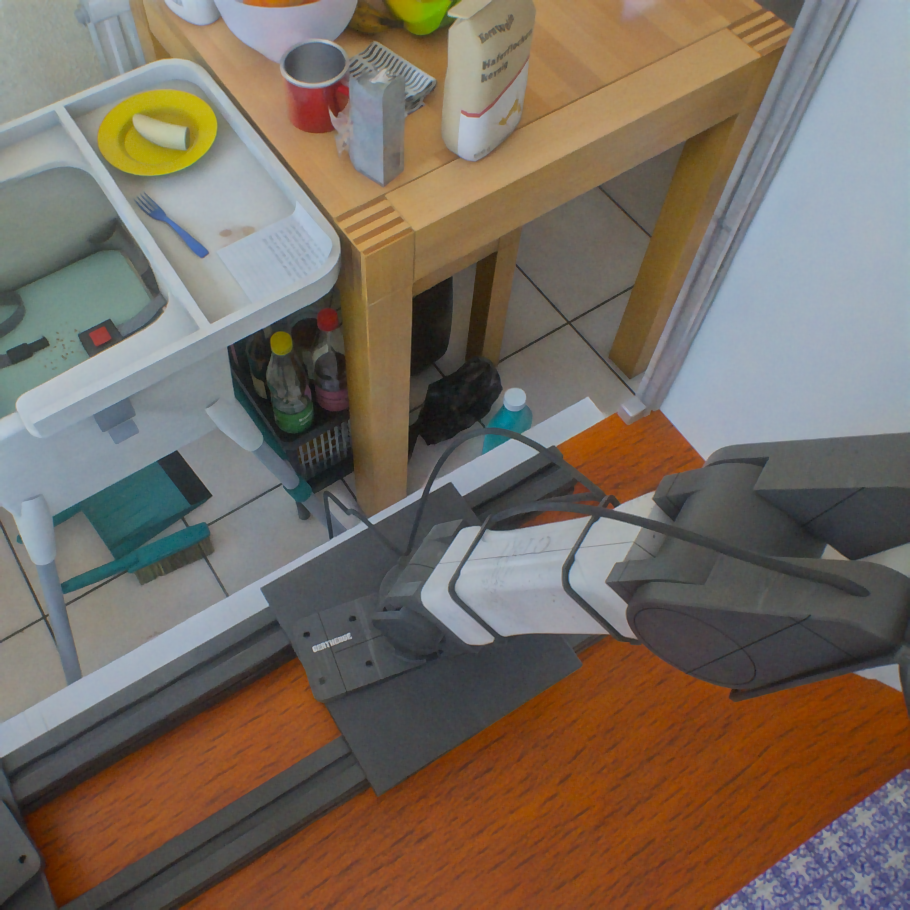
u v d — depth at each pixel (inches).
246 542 66.32
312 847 27.91
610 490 33.46
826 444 14.52
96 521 67.29
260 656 29.17
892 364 24.02
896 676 13.48
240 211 43.44
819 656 13.06
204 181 44.43
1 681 61.85
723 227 26.36
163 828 28.27
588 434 34.61
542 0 48.64
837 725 29.26
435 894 27.20
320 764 27.53
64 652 52.75
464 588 21.69
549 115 44.45
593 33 47.27
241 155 45.22
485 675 28.46
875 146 21.42
